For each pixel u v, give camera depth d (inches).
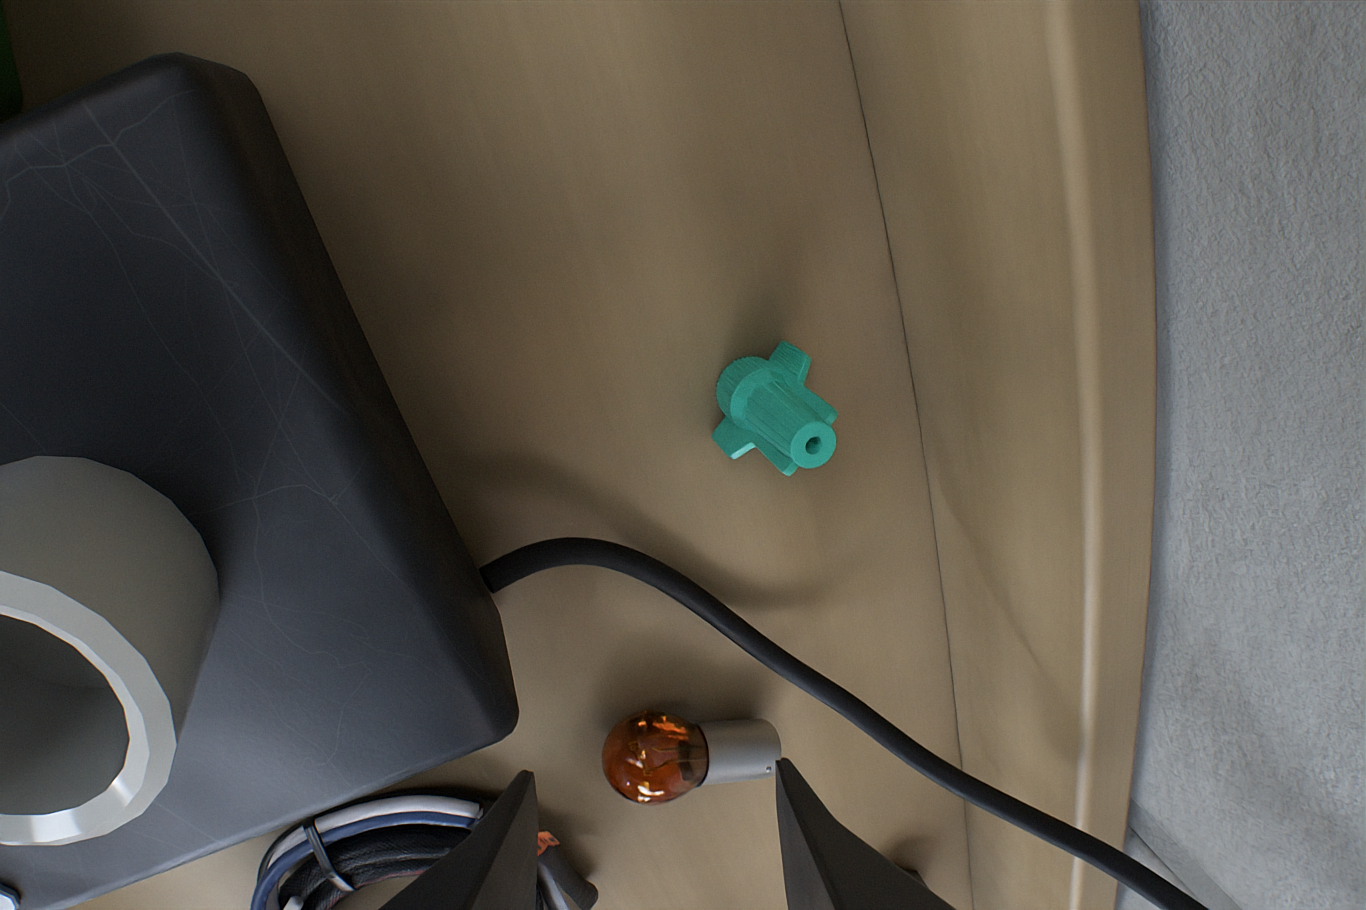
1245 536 4.86
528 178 5.46
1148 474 5.20
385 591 4.71
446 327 5.72
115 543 3.46
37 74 4.19
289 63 4.67
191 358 3.83
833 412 5.56
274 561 4.42
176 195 3.50
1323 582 4.32
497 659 5.51
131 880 5.02
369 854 6.87
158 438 3.93
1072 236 4.30
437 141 5.17
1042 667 6.65
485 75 5.08
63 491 3.50
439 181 5.29
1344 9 2.94
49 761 3.63
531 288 5.80
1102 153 4.05
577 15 5.09
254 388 4.00
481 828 5.46
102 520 3.50
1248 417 4.49
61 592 2.97
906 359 7.02
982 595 7.31
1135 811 7.57
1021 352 5.25
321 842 6.80
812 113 5.86
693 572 7.26
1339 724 4.52
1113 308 4.51
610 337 6.13
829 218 6.26
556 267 5.79
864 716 7.30
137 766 3.34
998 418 5.88
